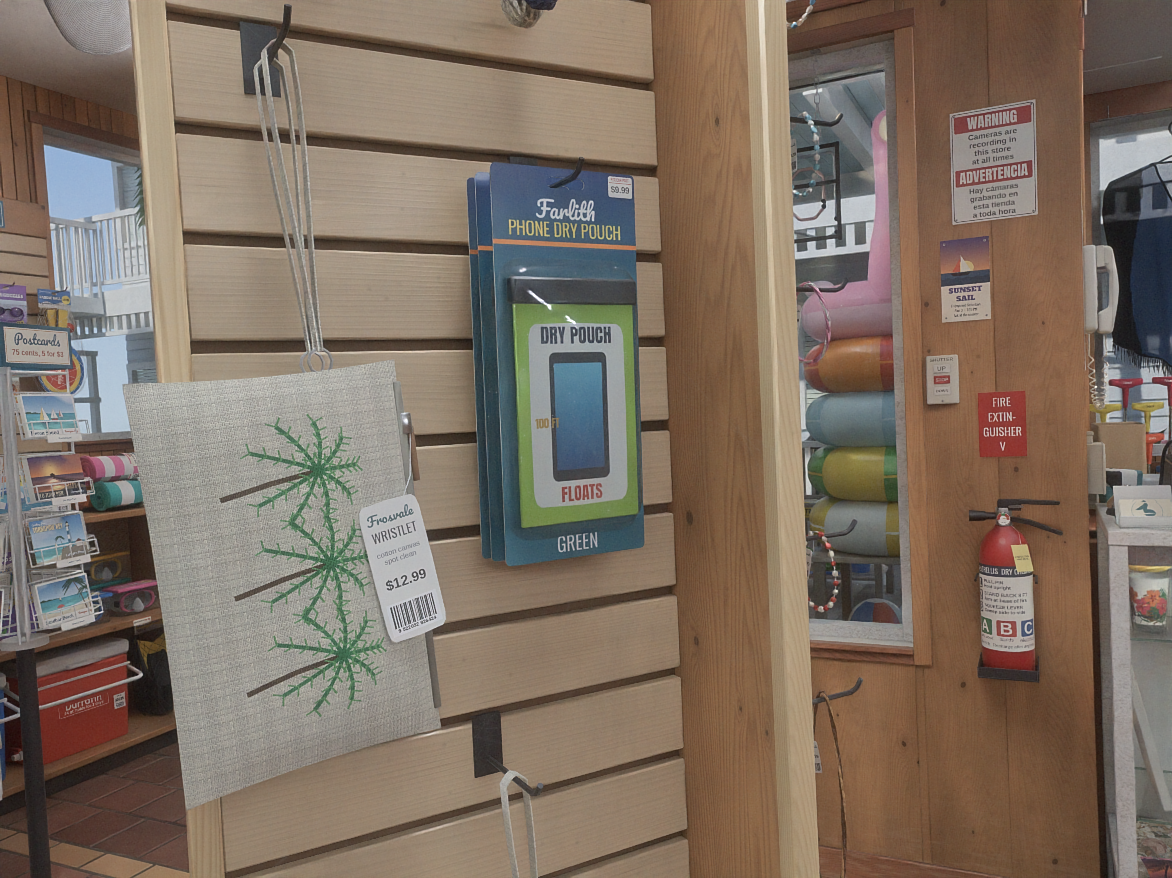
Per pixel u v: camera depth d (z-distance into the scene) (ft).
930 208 7.191
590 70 2.629
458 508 2.452
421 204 2.390
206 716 1.940
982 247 7.039
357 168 2.309
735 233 2.448
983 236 7.031
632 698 2.725
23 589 6.944
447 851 2.452
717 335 2.544
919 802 7.503
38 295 11.631
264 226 2.204
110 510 11.500
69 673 10.899
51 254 12.062
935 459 7.286
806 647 2.391
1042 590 7.010
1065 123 6.758
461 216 2.444
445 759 2.445
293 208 2.236
